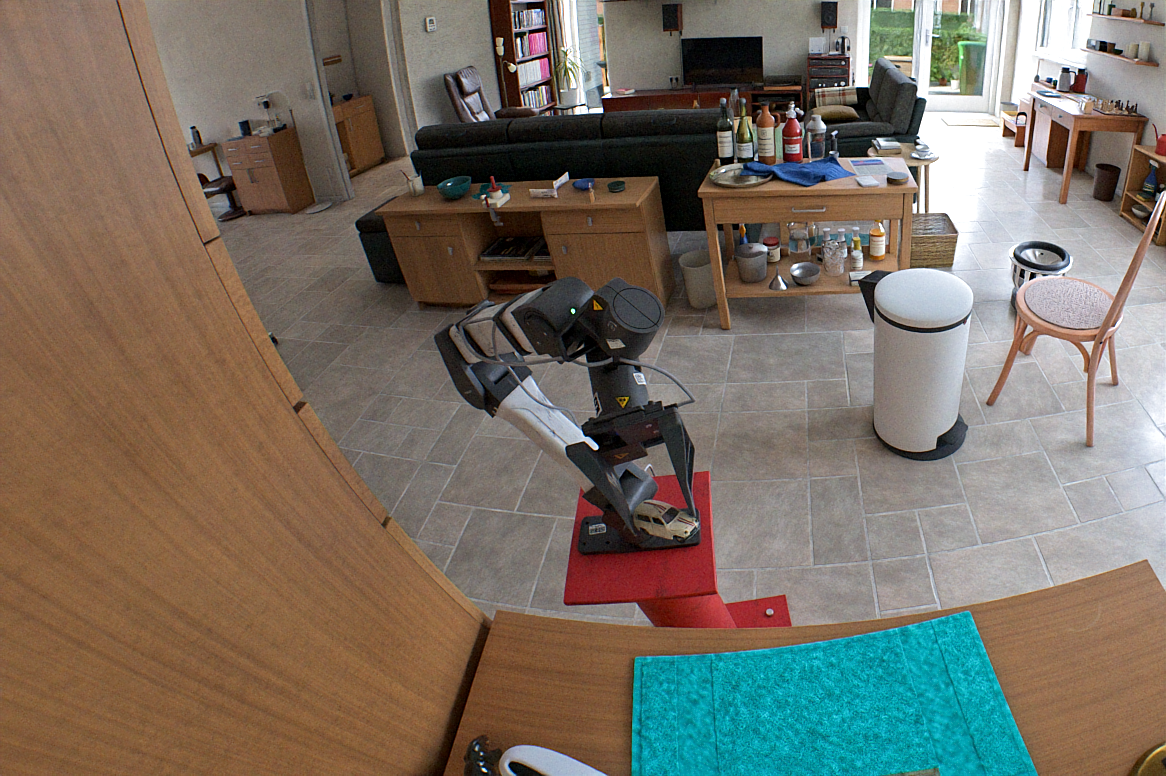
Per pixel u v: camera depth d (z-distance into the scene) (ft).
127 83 0.355
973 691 1.413
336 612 0.681
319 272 6.723
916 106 11.346
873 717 1.302
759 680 1.383
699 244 9.717
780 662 1.465
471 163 6.778
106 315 0.317
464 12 11.631
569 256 6.692
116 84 0.334
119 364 0.329
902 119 11.408
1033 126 14.738
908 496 4.883
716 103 18.088
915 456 5.367
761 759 1.103
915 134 11.593
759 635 1.567
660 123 7.347
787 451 5.310
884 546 4.300
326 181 9.655
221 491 0.485
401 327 5.955
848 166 7.566
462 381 1.612
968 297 5.046
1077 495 4.928
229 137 7.945
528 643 1.274
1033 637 1.633
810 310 7.964
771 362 6.718
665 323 7.254
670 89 18.545
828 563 4.071
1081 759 1.149
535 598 3.093
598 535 2.004
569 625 1.406
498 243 6.917
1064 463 5.358
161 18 5.768
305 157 9.167
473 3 12.021
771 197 6.606
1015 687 1.434
